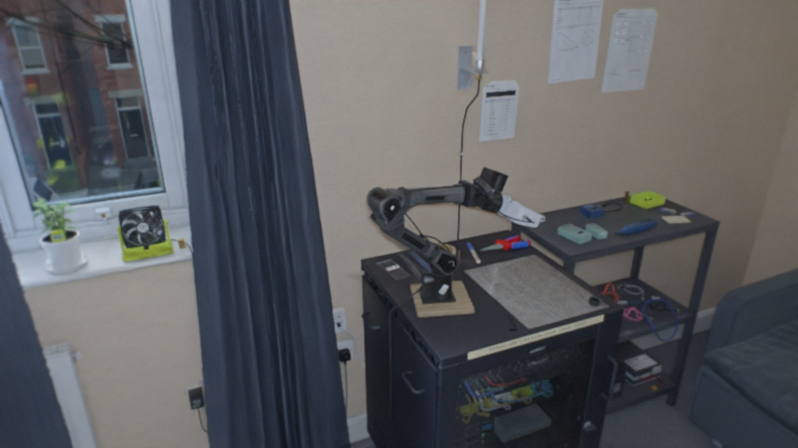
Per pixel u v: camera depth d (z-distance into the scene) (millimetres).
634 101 2272
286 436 2053
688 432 2378
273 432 2040
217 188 1648
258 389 1902
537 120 2122
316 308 1882
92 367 1804
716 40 2321
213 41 1449
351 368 2214
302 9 1650
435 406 1547
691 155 2516
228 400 1894
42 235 1791
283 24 1480
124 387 1872
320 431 2153
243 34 1458
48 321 1698
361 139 1873
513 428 1899
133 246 1736
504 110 2047
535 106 2095
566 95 2131
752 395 2044
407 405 1757
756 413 2046
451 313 1632
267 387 1957
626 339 2215
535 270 1864
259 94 1597
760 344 2252
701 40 2289
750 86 2498
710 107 2450
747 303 2229
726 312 2257
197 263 1689
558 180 2270
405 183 2000
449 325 1590
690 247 2752
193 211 1623
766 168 2753
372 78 1810
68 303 1701
